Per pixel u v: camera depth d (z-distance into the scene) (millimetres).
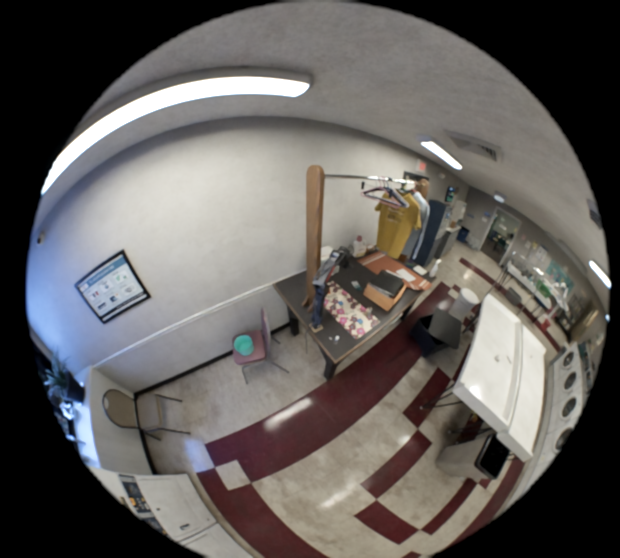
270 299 1902
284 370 1834
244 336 1607
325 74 274
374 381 1840
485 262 4439
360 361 2049
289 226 1495
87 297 511
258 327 2054
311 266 1219
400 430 1356
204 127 601
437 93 222
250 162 951
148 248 821
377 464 1088
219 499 616
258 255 1482
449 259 4223
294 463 1124
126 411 671
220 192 965
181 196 804
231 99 393
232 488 780
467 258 4446
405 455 1116
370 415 1529
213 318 1549
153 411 895
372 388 1774
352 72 245
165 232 860
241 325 1853
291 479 980
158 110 207
